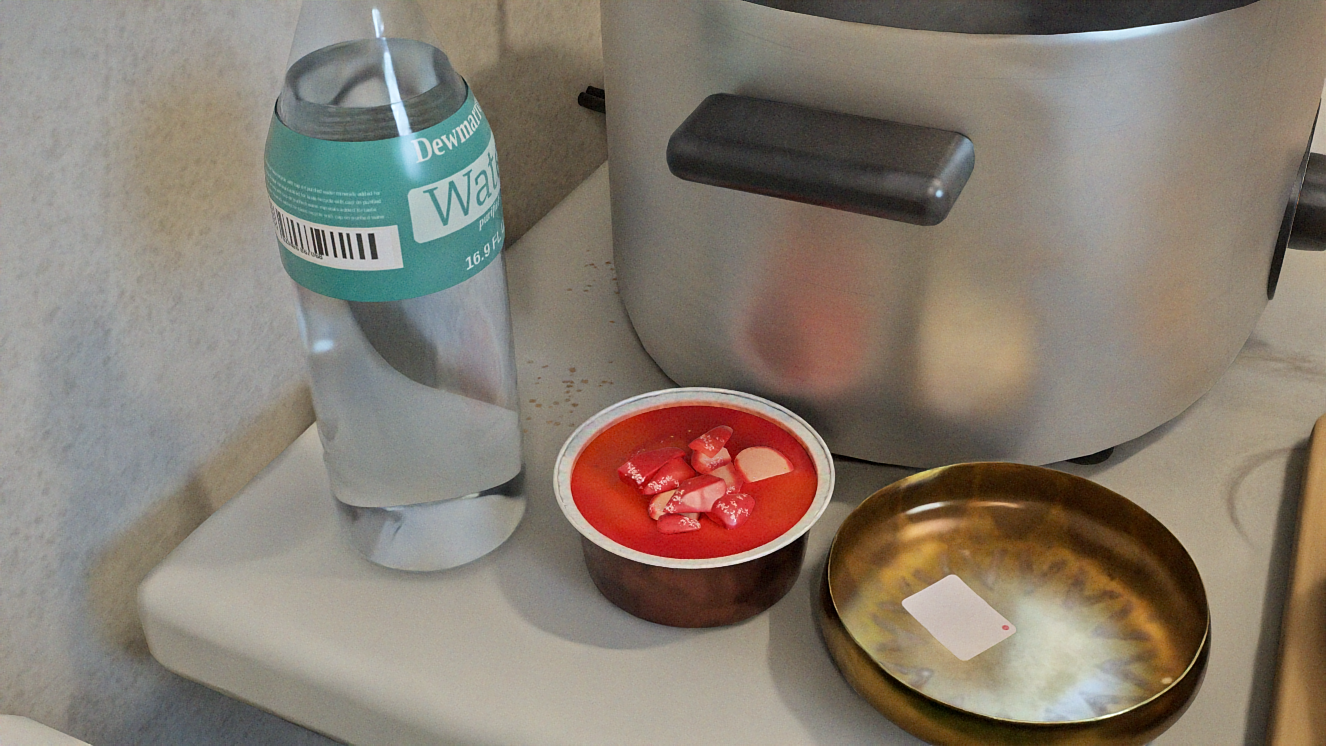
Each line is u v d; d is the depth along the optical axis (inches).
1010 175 16.67
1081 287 17.63
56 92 17.72
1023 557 18.47
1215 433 20.73
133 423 20.29
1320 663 16.48
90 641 20.60
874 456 19.41
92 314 19.12
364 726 17.95
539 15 27.03
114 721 21.46
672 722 16.85
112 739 21.52
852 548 18.22
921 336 18.04
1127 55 15.98
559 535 19.39
